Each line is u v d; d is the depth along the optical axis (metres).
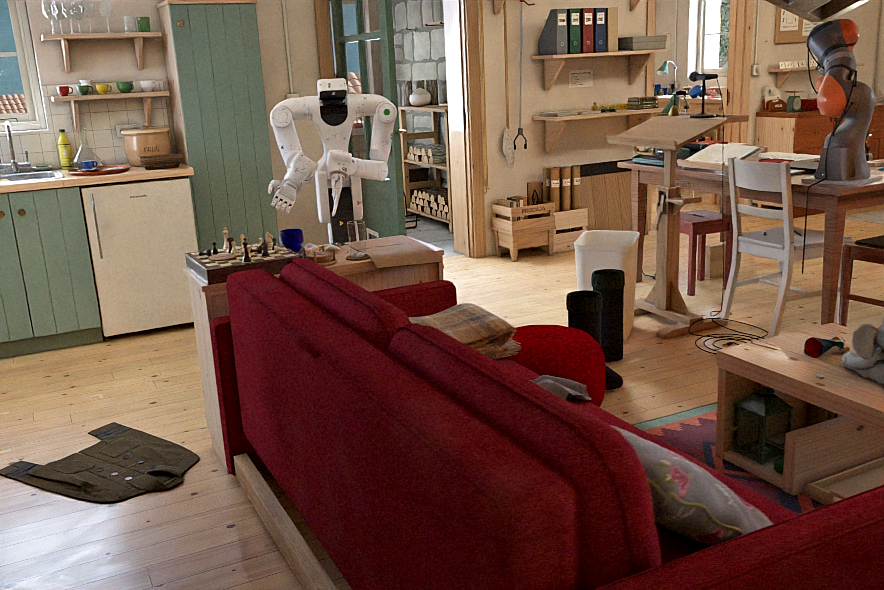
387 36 4.659
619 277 3.925
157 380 4.087
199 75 4.846
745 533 1.624
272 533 2.566
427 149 7.520
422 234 7.266
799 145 6.937
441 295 3.190
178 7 4.723
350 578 2.008
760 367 2.776
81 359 4.449
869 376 2.614
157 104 5.093
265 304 2.402
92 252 4.552
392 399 1.660
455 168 6.320
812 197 4.110
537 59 6.183
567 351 3.234
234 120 4.984
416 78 8.258
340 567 2.071
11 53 4.827
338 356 1.923
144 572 2.514
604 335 3.992
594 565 1.415
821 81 4.526
